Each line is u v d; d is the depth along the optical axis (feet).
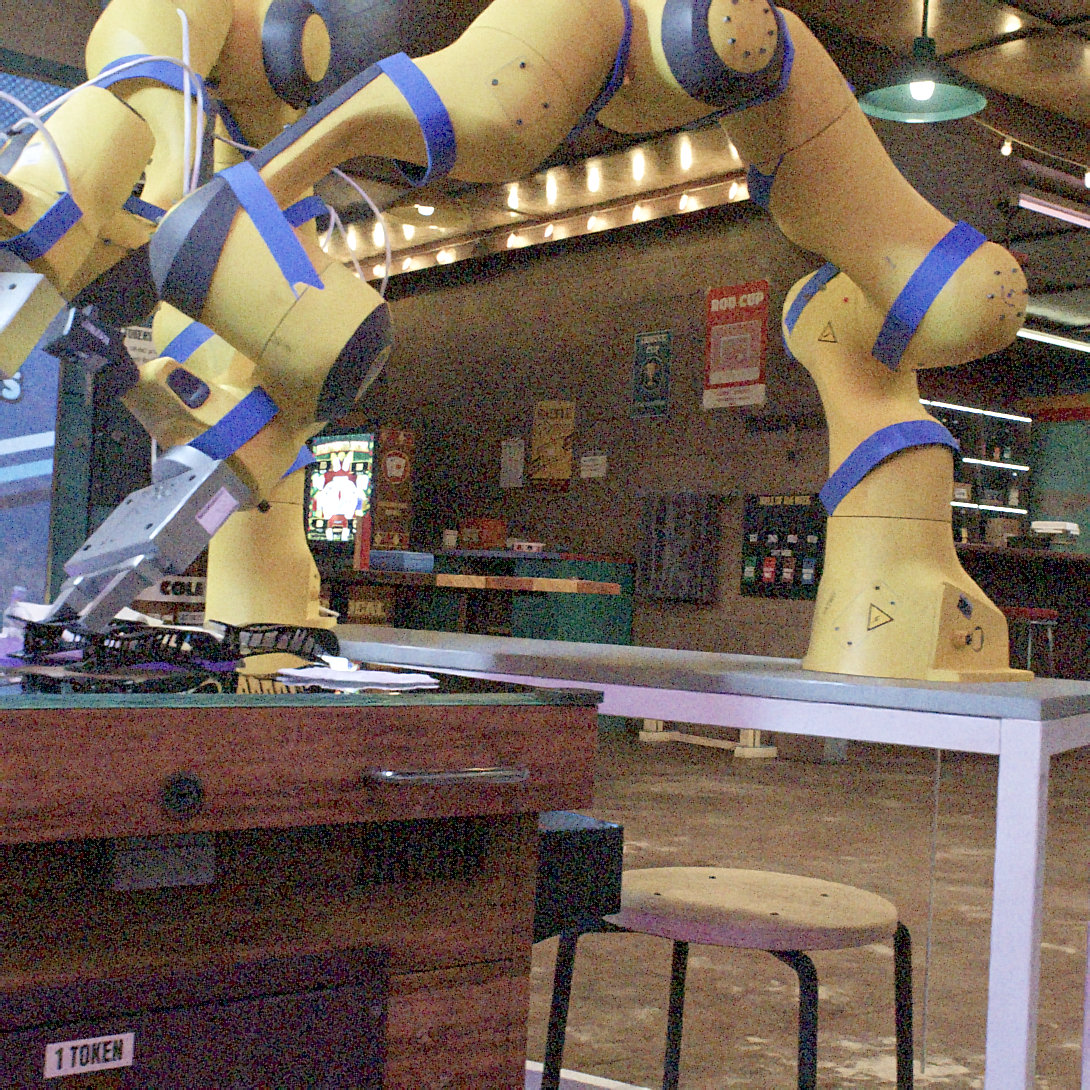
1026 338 38.780
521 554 26.697
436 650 4.809
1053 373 42.393
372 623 29.137
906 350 4.591
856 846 15.875
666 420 26.517
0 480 10.839
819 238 4.519
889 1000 9.855
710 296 25.859
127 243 4.540
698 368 25.982
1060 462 42.064
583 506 28.091
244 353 3.727
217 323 3.679
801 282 4.956
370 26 19.100
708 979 10.136
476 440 30.764
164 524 3.485
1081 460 41.572
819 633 4.693
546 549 28.847
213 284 3.616
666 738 25.619
